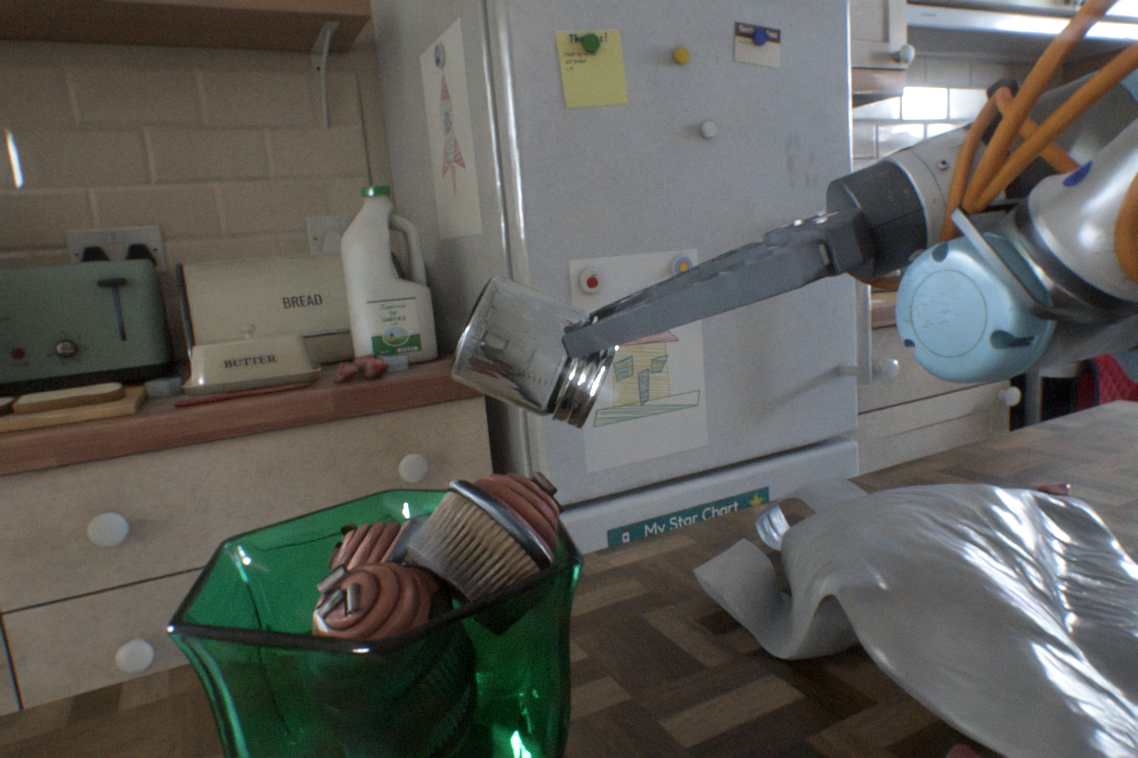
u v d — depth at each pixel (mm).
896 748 489
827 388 1254
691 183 1086
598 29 993
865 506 611
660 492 1131
